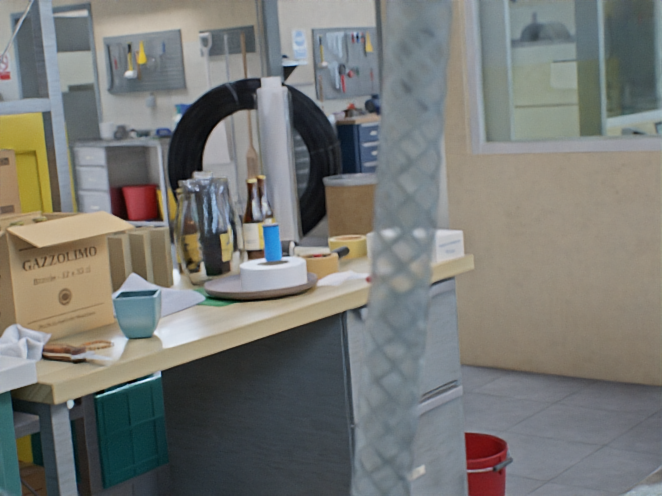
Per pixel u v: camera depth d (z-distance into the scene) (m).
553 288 5.120
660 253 4.795
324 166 8.801
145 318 2.415
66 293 2.518
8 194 3.038
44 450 2.208
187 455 3.236
